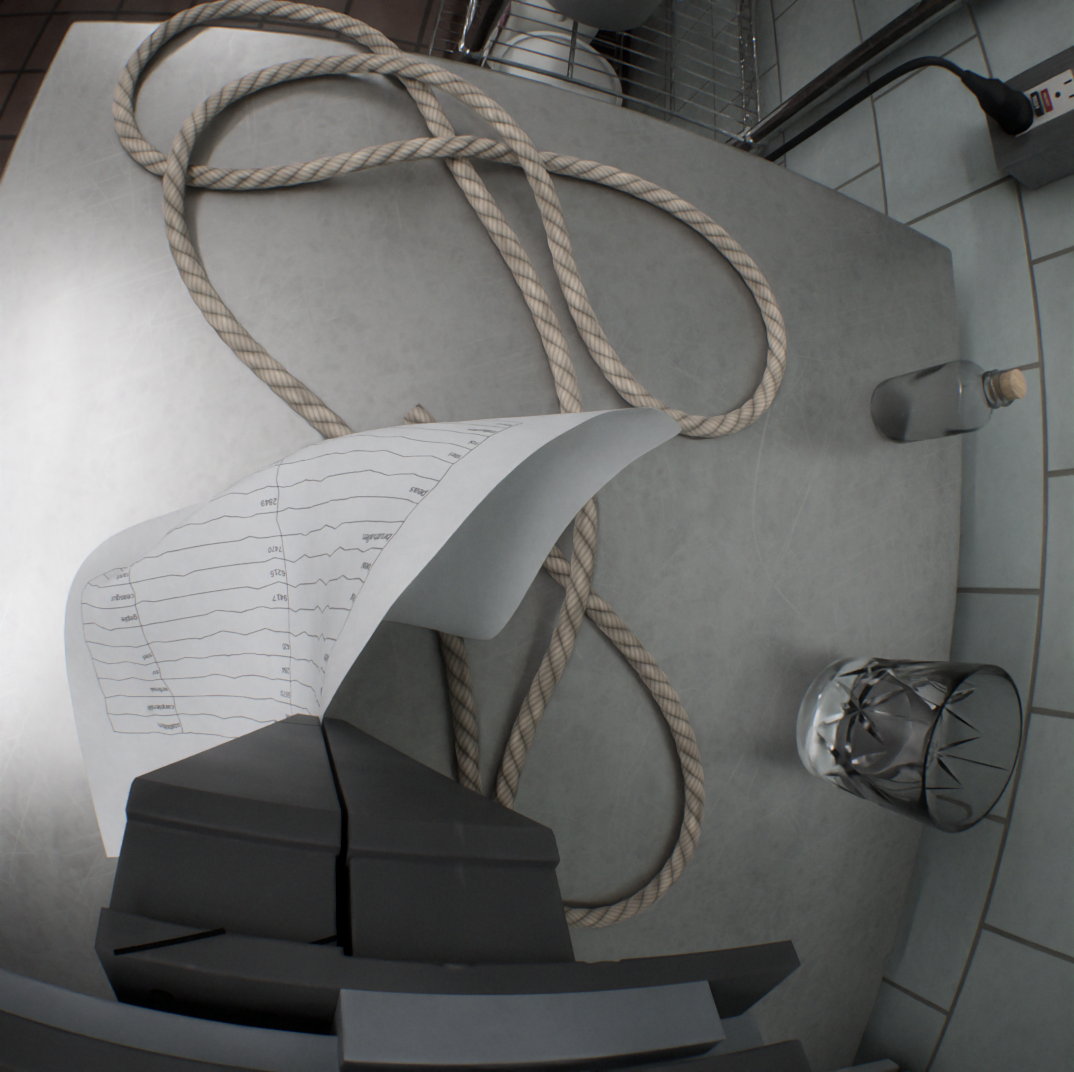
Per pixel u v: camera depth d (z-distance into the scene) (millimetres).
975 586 464
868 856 395
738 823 365
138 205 286
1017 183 431
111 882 267
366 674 311
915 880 456
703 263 374
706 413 369
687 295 369
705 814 359
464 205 334
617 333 355
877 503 404
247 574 255
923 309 429
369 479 218
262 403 302
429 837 82
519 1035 60
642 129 368
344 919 78
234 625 260
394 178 324
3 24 972
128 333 284
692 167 377
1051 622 393
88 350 278
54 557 270
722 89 883
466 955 71
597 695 343
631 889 344
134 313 285
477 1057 57
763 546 376
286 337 306
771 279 388
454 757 320
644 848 347
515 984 66
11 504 264
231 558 254
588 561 323
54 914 255
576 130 355
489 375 334
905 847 406
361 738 142
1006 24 412
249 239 302
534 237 345
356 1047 55
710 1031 65
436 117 321
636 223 363
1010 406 446
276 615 256
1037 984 320
